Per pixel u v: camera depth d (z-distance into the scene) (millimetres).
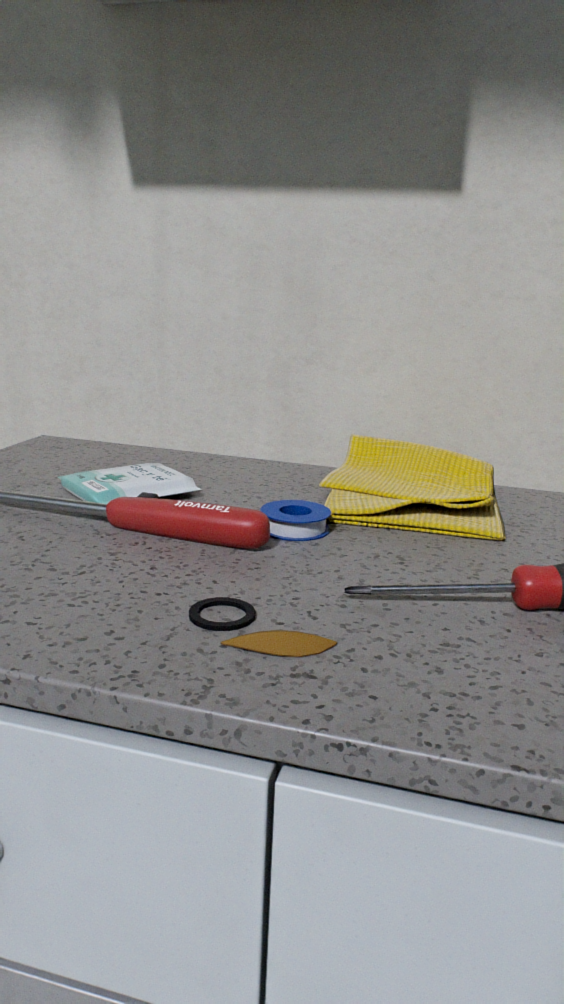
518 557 539
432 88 648
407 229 685
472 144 652
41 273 793
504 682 373
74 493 625
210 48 686
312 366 744
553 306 671
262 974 371
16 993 418
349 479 657
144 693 349
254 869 347
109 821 363
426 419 729
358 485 644
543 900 311
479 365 702
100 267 774
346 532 574
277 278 729
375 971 345
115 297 779
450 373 711
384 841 324
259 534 519
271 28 668
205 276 747
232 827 344
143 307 774
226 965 369
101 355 801
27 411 845
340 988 354
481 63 633
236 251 732
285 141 692
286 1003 366
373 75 657
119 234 758
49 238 780
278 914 351
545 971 321
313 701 349
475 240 673
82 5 705
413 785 320
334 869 335
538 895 311
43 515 581
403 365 720
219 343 763
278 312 738
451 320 697
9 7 724
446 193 668
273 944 357
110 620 418
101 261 772
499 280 677
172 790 347
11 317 817
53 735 357
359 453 710
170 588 462
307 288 724
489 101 639
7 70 742
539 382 692
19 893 394
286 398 760
